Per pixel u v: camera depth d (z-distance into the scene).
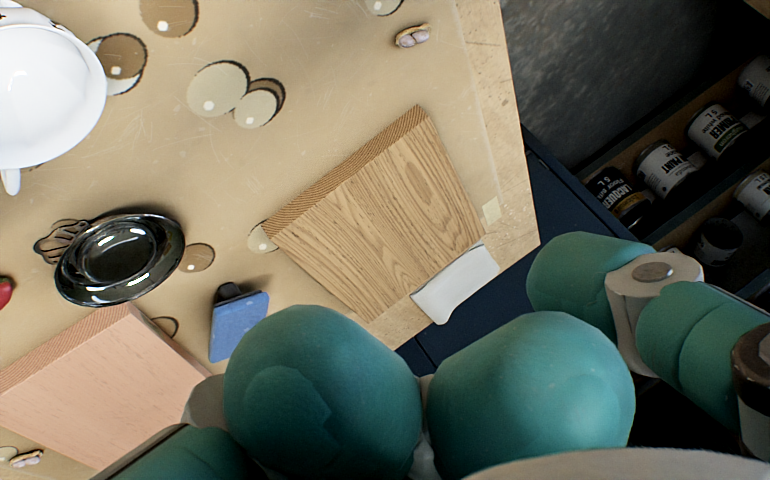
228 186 0.675
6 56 0.457
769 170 2.904
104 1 0.481
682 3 2.634
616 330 0.131
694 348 0.108
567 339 0.087
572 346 0.086
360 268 0.869
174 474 0.080
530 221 1.086
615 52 2.627
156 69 0.542
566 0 2.255
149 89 0.551
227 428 0.091
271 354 0.086
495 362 0.088
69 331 0.694
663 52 2.817
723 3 2.797
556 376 0.084
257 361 0.086
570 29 2.376
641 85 2.911
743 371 0.095
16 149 0.452
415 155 0.762
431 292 1.053
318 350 0.085
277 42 0.585
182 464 0.082
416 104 0.737
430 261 0.954
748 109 3.300
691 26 2.790
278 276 0.827
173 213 0.661
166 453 0.084
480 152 0.870
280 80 0.616
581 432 0.082
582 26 2.401
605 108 2.887
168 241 0.656
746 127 3.013
